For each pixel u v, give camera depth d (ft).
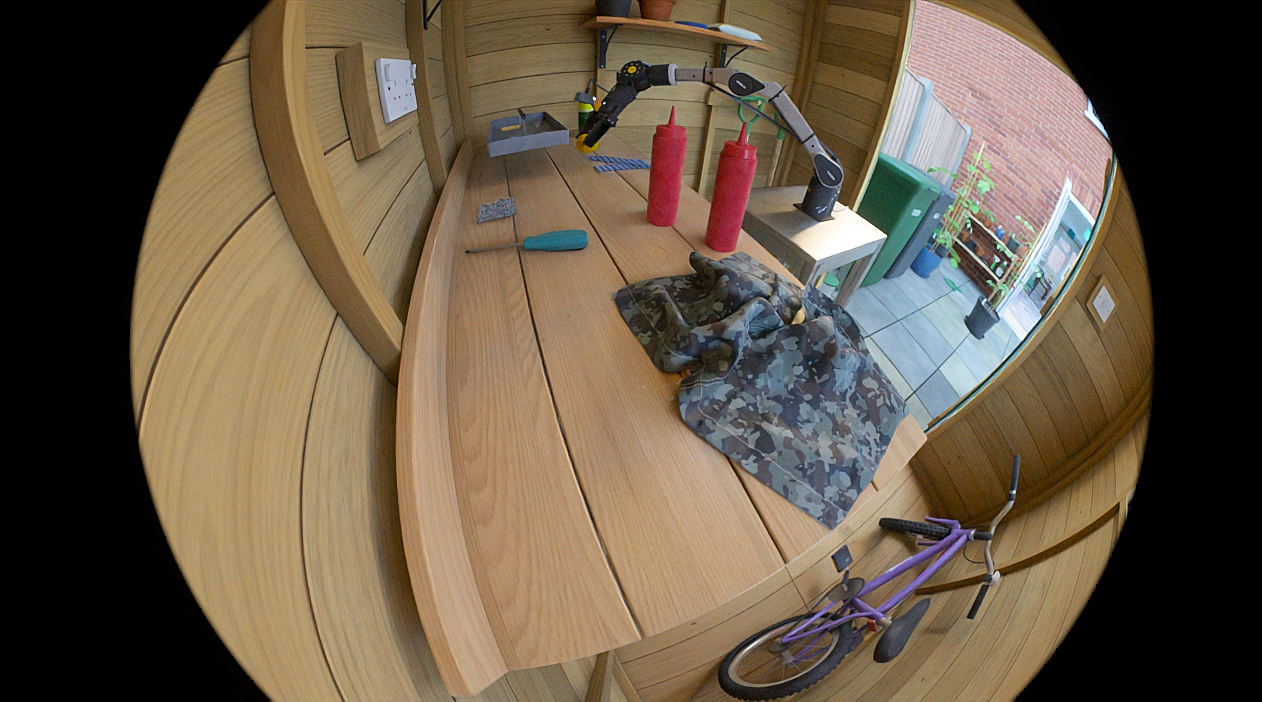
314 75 0.259
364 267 0.611
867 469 0.821
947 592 1.652
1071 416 0.953
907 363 4.931
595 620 0.570
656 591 0.629
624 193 1.970
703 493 0.804
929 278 7.418
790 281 1.358
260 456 0.219
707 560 0.684
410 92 0.822
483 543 0.664
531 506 0.749
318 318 0.488
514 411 0.928
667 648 2.251
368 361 0.718
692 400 0.932
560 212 1.757
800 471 0.830
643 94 3.141
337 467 0.444
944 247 7.342
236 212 0.169
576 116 3.104
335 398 0.512
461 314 1.180
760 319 1.070
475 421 0.892
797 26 2.558
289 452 0.302
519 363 1.045
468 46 1.889
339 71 0.364
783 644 1.784
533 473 0.810
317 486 0.353
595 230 1.641
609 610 0.590
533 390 0.982
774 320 1.068
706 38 2.422
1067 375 1.055
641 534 0.726
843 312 1.223
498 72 2.299
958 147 6.211
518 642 0.503
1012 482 1.243
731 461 0.874
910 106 4.526
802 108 3.640
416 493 0.527
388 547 0.504
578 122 2.865
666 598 0.618
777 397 1.005
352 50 0.335
